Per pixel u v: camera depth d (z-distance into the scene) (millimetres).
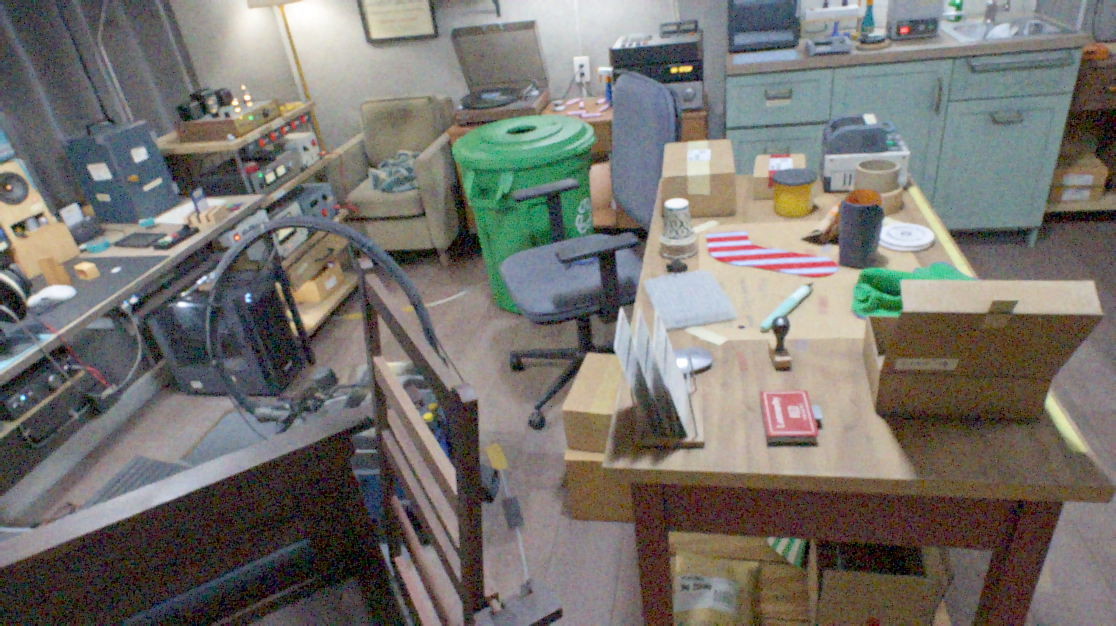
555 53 3508
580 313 2164
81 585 1228
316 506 1408
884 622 1208
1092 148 3261
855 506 939
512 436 2354
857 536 966
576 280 2252
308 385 2776
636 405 1037
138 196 2392
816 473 876
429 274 3529
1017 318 774
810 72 2818
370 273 1187
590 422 1840
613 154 2395
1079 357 2359
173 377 2760
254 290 2570
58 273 1981
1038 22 2847
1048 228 3175
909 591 1148
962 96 2761
